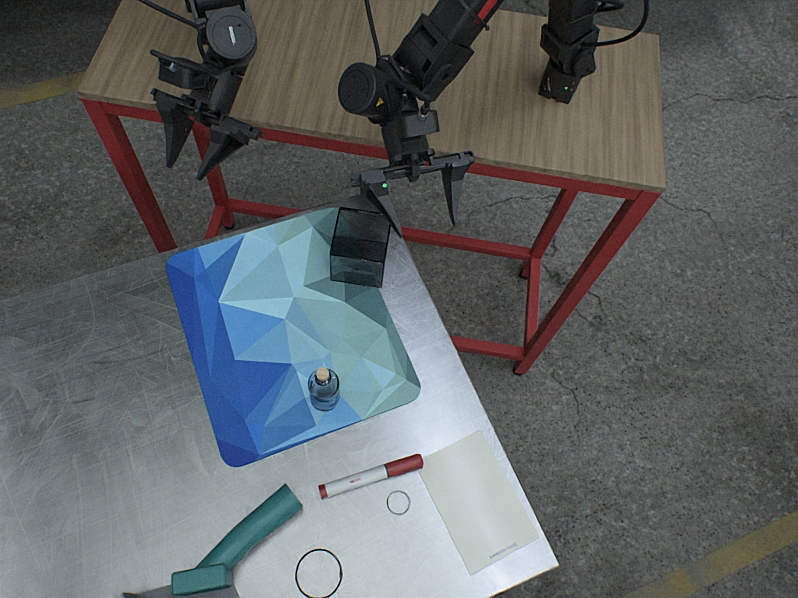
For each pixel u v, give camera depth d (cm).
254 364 87.0
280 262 94.3
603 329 189.0
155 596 74.0
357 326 90.5
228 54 80.4
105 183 201.0
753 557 162.9
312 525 78.7
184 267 92.9
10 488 78.4
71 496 78.4
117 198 198.8
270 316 90.3
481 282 193.5
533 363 182.9
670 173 216.6
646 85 110.4
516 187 210.1
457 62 81.9
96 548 76.0
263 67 106.9
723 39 247.6
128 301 90.4
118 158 116.8
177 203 199.4
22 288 183.5
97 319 88.9
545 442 172.9
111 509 78.1
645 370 184.0
